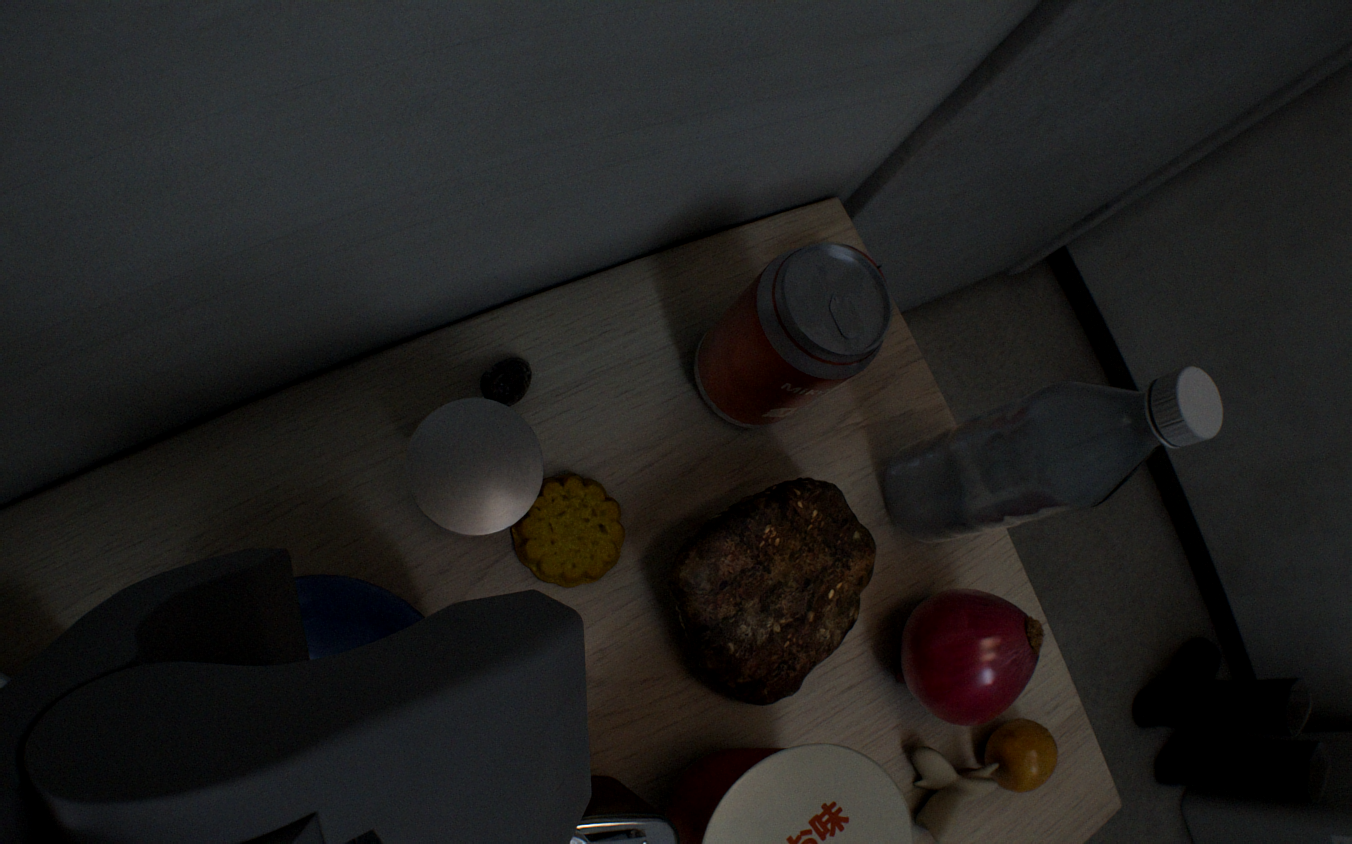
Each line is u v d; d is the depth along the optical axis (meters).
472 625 0.164
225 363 0.330
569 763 0.183
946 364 1.408
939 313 1.432
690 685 0.412
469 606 0.175
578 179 0.335
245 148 0.206
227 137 0.197
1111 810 0.472
